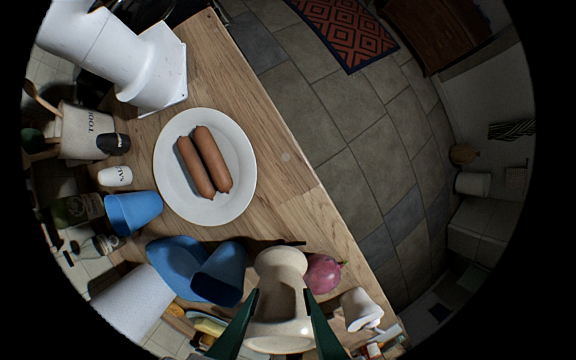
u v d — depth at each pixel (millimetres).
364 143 1125
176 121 218
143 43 150
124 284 87
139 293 94
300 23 1274
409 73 1211
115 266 135
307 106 1166
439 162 1083
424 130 1132
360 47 1234
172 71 205
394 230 1010
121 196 129
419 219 1008
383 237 1006
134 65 142
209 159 190
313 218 211
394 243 987
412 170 1084
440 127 1133
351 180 1090
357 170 1099
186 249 178
